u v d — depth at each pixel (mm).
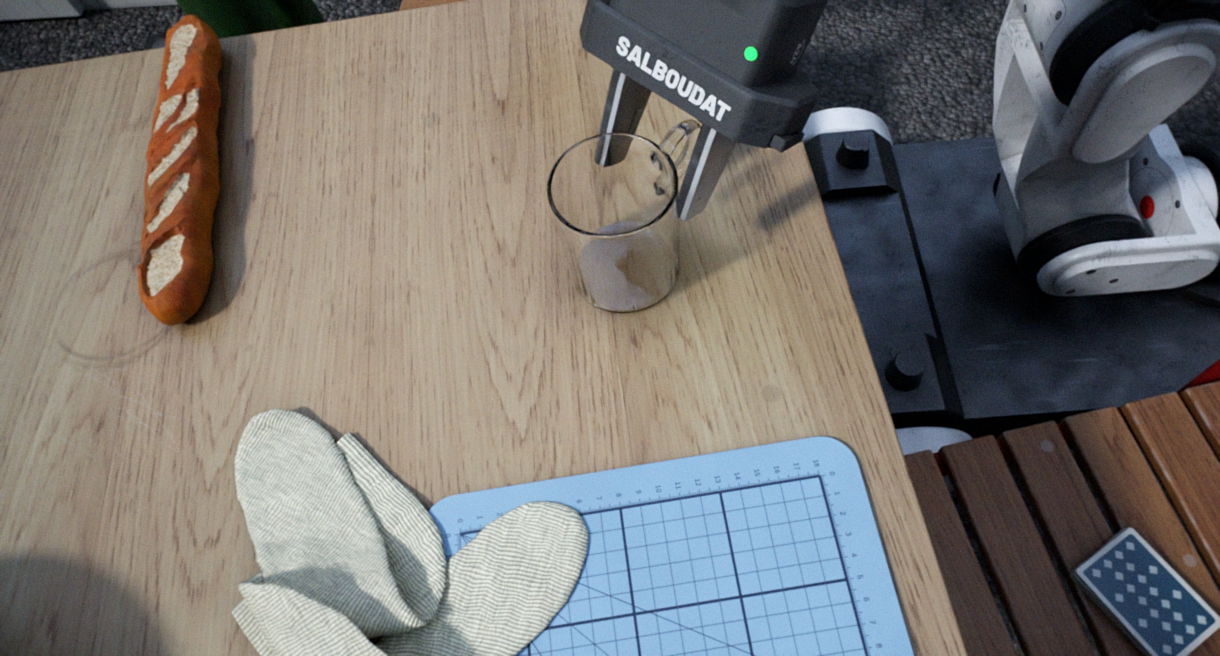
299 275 462
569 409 409
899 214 1107
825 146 1148
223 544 387
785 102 332
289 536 380
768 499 376
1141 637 582
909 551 364
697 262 448
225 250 474
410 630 356
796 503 375
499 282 450
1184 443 662
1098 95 658
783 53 331
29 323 458
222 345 442
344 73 541
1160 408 678
